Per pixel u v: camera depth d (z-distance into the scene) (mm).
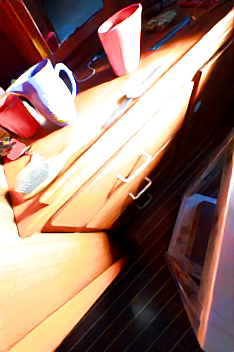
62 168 265
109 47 287
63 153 258
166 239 787
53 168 251
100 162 247
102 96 334
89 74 431
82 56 498
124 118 224
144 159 369
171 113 306
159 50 327
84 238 422
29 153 339
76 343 731
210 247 218
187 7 374
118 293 759
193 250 532
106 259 427
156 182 656
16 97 319
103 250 464
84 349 706
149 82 282
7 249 195
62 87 267
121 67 321
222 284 171
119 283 779
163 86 237
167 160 537
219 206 236
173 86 252
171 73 231
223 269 176
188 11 361
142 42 385
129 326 679
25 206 257
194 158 943
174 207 849
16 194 286
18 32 374
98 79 388
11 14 336
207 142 959
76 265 288
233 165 230
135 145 287
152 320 656
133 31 263
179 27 335
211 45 257
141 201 700
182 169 941
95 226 448
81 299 190
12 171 339
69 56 472
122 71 330
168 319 636
